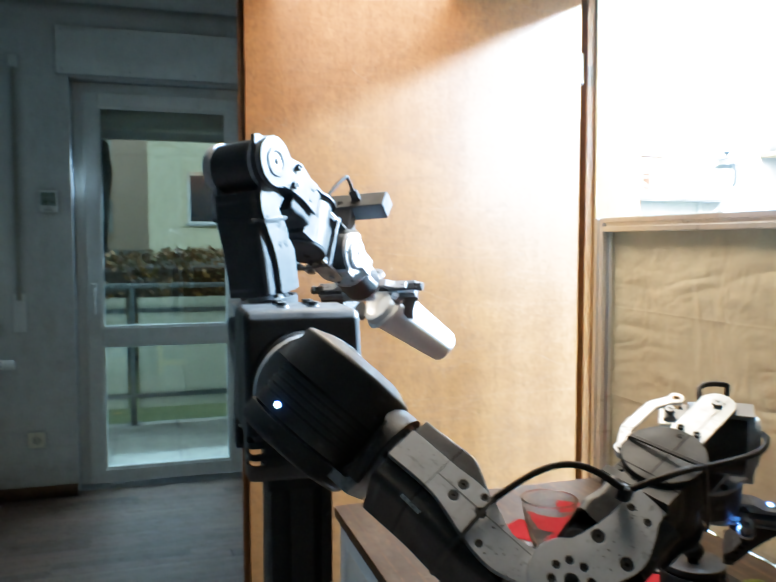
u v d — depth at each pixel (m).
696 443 0.580
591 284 1.965
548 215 1.900
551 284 1.914
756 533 0.700
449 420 1.853
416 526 0.531
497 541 0.511
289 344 0.643
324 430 0.555
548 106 1.883
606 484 0.555
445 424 1.851
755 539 0.707
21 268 3.755
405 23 1.764
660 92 2.861
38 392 3.810
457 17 1.800
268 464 0.672
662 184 2.653
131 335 4.002
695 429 0.598
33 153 3.741
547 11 1.867
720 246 1.346
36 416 3.814
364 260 1.048
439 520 0.521
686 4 2.872
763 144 3.012
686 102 2.897
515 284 1.884
